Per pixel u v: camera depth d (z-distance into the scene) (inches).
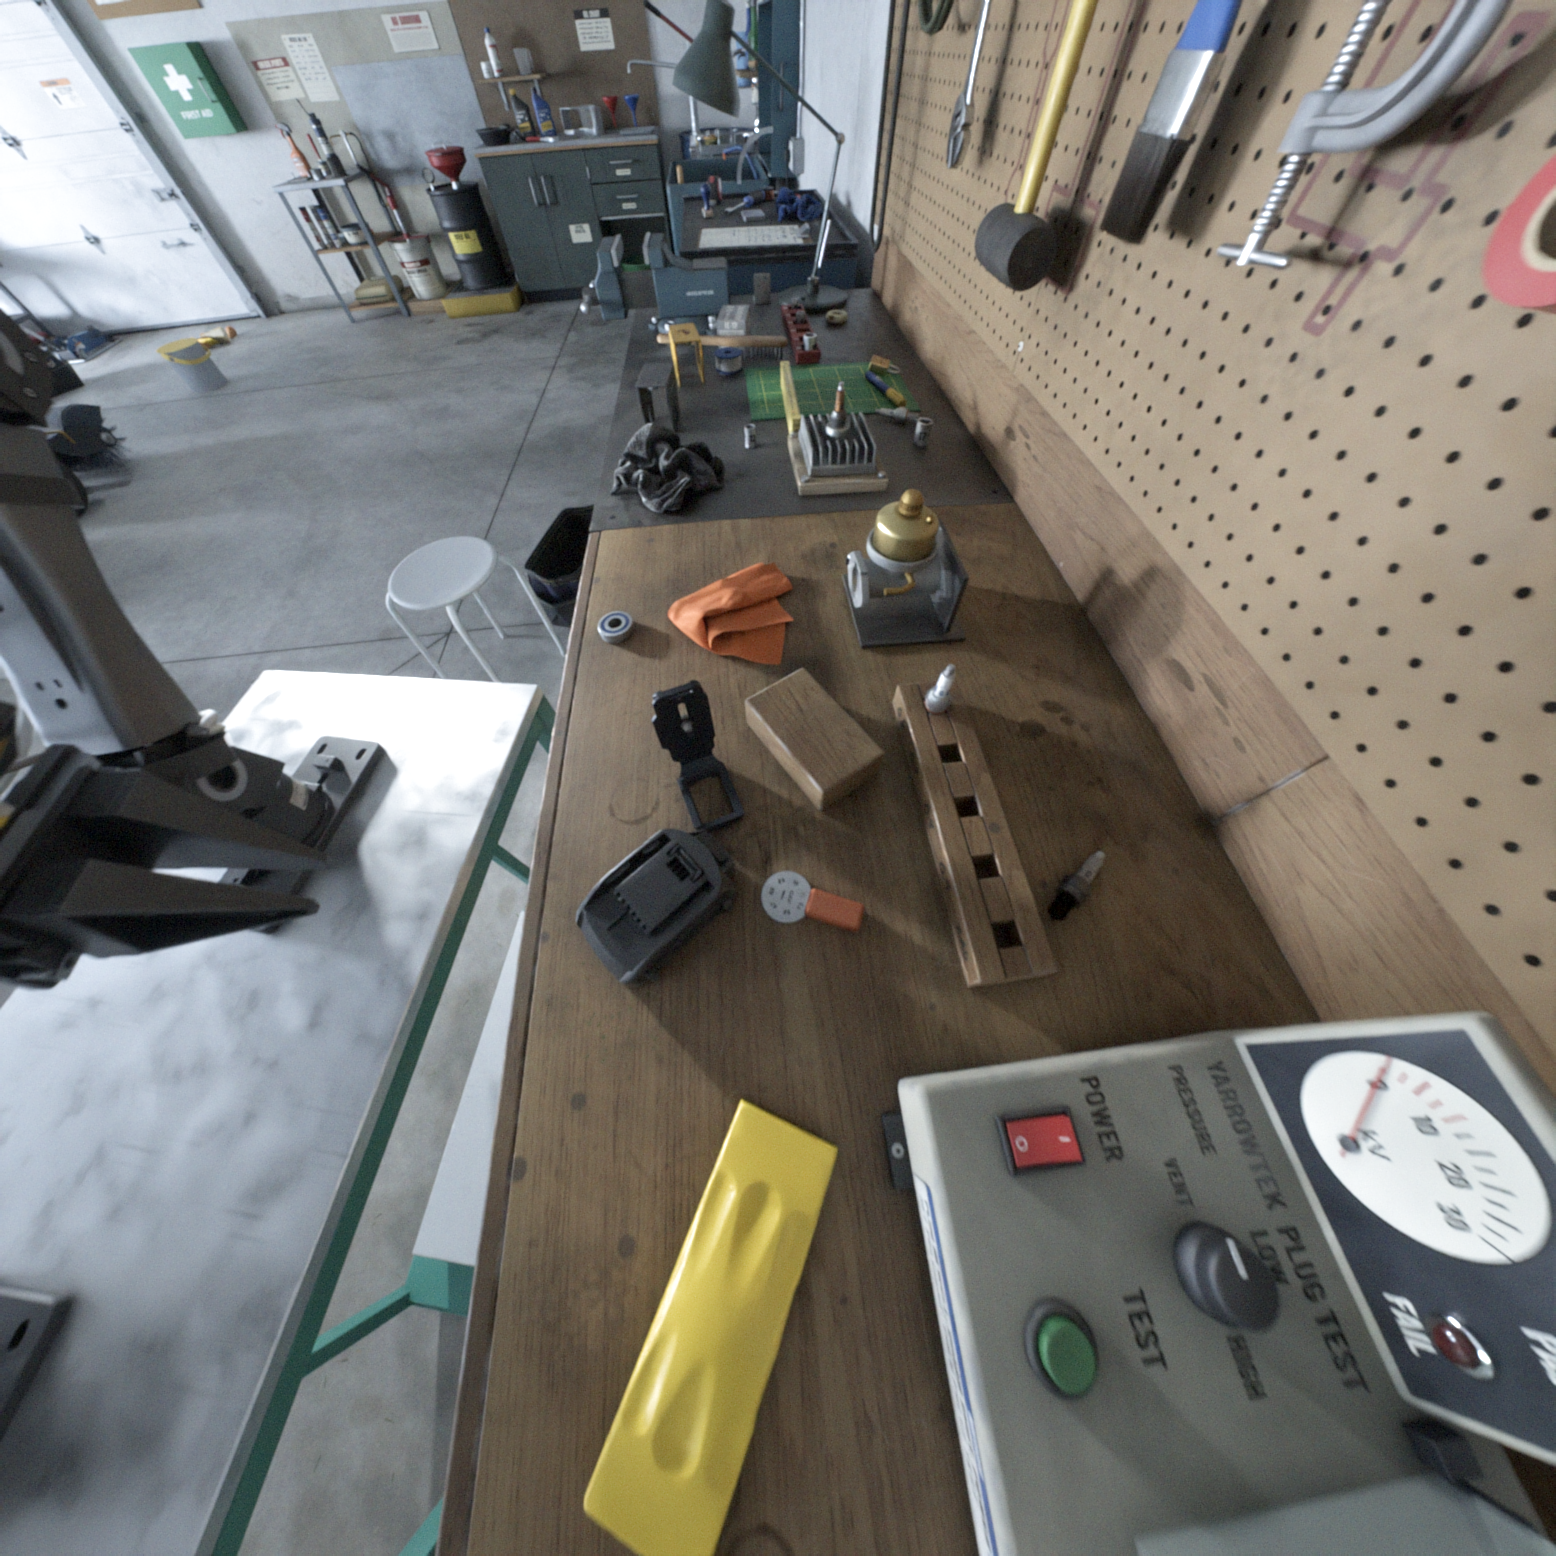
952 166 24.61
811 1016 14.00
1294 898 13.91
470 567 53.34
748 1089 13.06
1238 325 13.10
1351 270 10.41
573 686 20.72
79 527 11.05
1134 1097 10.46
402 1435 30.96
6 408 9.62
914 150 32.49
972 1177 9.83
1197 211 13.79
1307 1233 9.07
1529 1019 8.72
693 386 36.05
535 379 121.71
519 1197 11.84
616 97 126.01
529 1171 12.13
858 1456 9.40
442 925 15.62
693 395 35.20
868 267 51.82
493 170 127.98
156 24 112.75
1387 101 8.18
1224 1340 8.34
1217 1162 9.76
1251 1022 13.45
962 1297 8.86
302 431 111.77
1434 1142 7.79
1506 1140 7.06
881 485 27.60
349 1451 30.52
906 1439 9.51
